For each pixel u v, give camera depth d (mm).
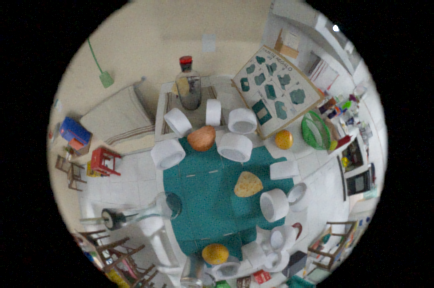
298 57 444
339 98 766
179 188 348
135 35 194
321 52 309
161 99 501
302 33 233
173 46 353
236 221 315
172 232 284
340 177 1314
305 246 242
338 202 1081
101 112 414
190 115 465
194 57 454
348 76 369
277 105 364
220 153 376
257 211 330
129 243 742
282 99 342
